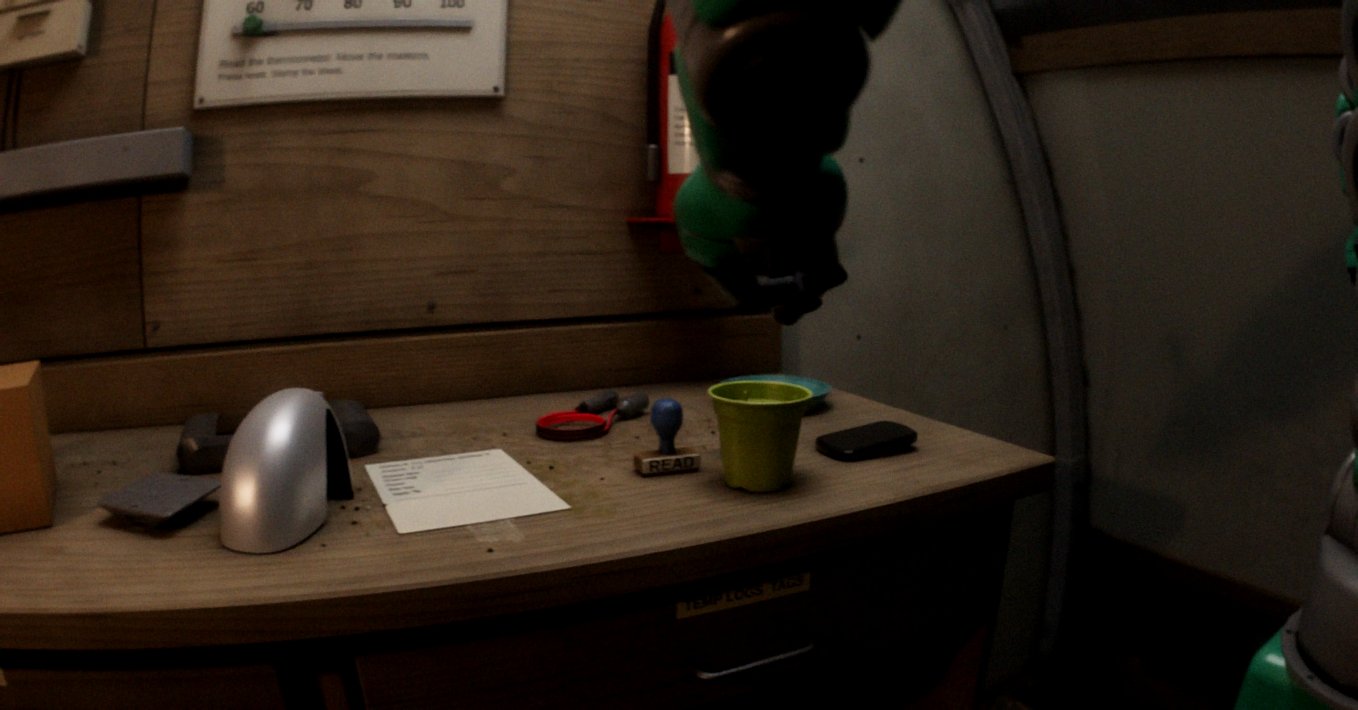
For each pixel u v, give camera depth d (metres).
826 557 0.695
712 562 0.614
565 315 1.138
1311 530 1.153
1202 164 1.161
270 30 0.864
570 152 1.103
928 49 1.391
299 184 0.938
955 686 0.897
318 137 0.939
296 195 0.938
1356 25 0.280
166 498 0.566
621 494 0.709
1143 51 1.135
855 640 0.730
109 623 0.404
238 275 0.917
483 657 0.562
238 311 0.924
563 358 1.123
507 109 1.052
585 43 1.085
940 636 0.923
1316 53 0.827
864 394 1.431
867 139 1.354
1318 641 0.348
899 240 1.417
